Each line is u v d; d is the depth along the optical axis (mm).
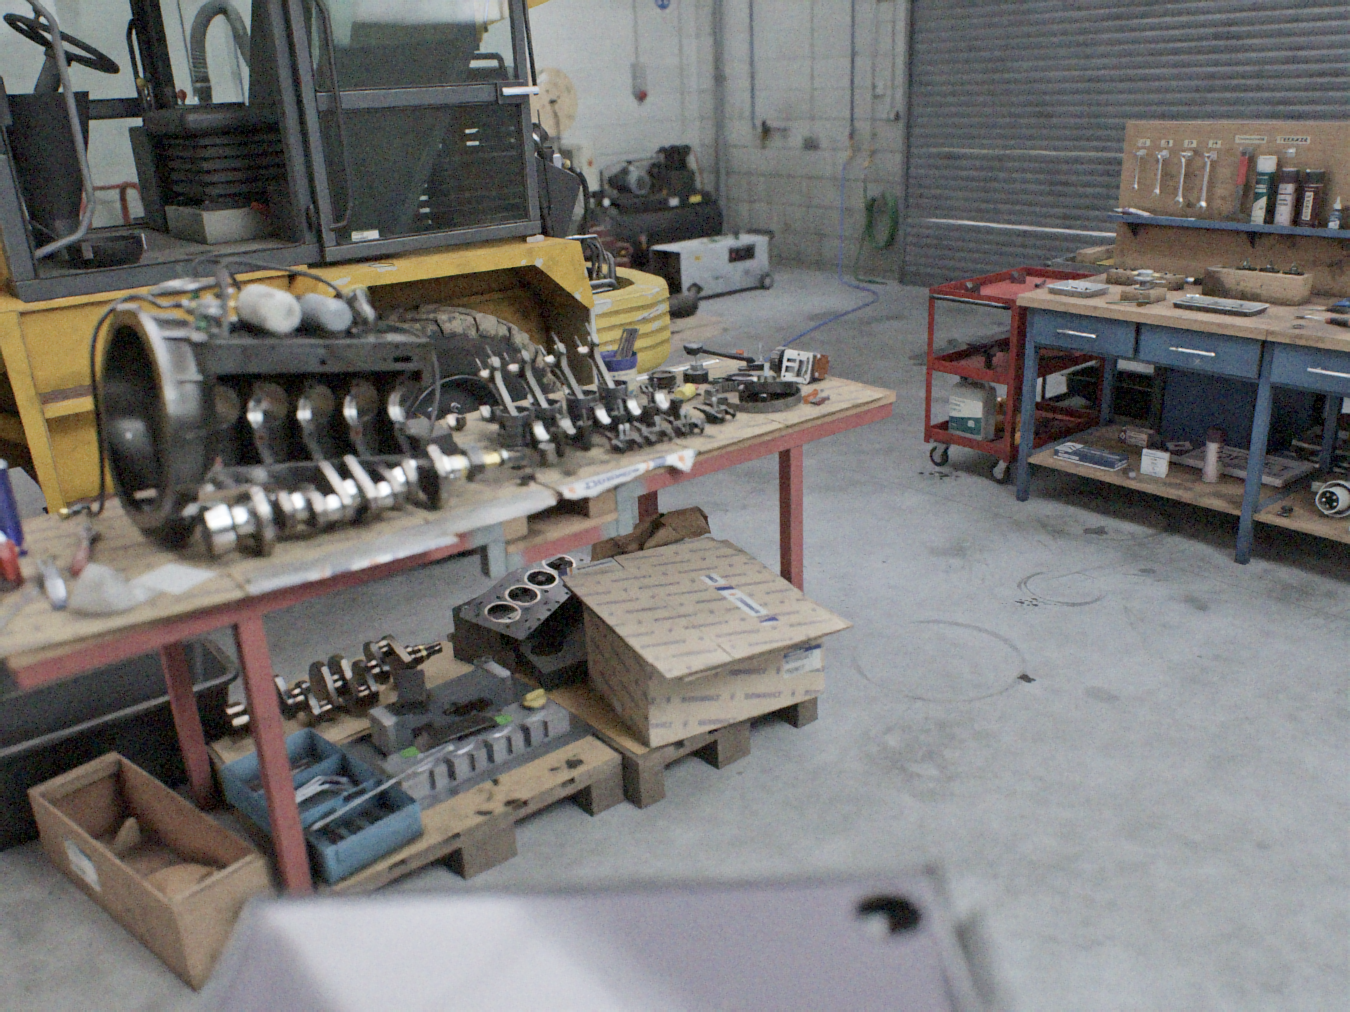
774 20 10313
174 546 2462
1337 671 3513
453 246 4568
